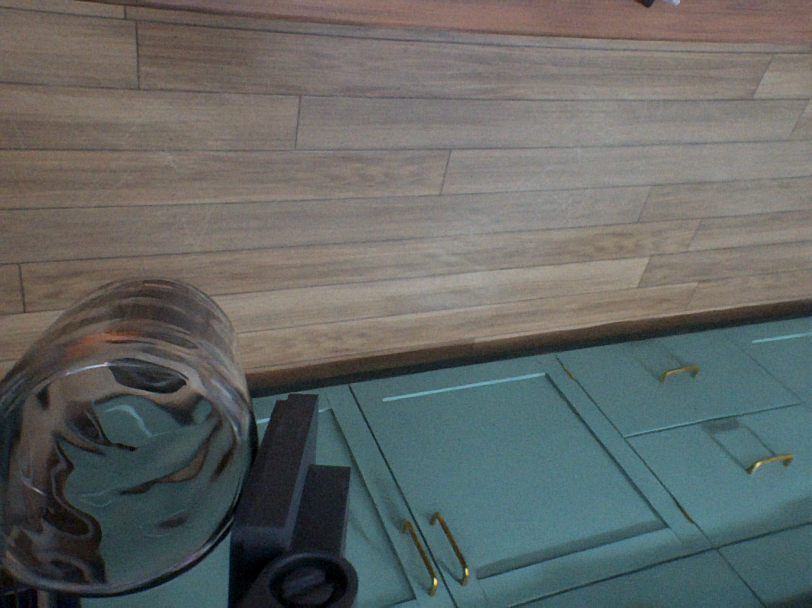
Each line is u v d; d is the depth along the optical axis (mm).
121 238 1400
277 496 103
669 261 2100
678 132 1813
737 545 1562
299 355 1754
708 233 2092
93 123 1260
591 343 2155
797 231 2249
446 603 1325
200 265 1501
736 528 1598
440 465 1586
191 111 1310
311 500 116
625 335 2220
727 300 2327
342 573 94
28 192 1288
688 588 1453
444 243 1725
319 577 94
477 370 1848
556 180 1748
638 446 1738
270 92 1345
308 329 1717
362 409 1664
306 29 1305
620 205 1885
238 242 1503
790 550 1581
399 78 1429
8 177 1262
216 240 1481
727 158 1937
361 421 1634
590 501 1586
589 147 1728
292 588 92
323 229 1566
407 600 1324
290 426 120
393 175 1555
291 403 127
